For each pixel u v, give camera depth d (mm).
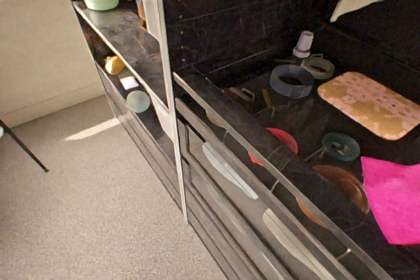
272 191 477
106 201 1380
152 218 1324
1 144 1624
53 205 1356
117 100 1385
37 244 1221
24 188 1419
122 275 1142
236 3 534
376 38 679
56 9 1442
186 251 1218
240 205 654
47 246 1216
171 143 1033
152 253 1208
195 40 534
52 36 1519
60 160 1553
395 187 357
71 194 1403
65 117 1803
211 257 1203
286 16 662
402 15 610
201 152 767
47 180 1457
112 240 1243
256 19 602
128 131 1590
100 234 1261
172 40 499
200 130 568
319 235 424
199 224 1061
